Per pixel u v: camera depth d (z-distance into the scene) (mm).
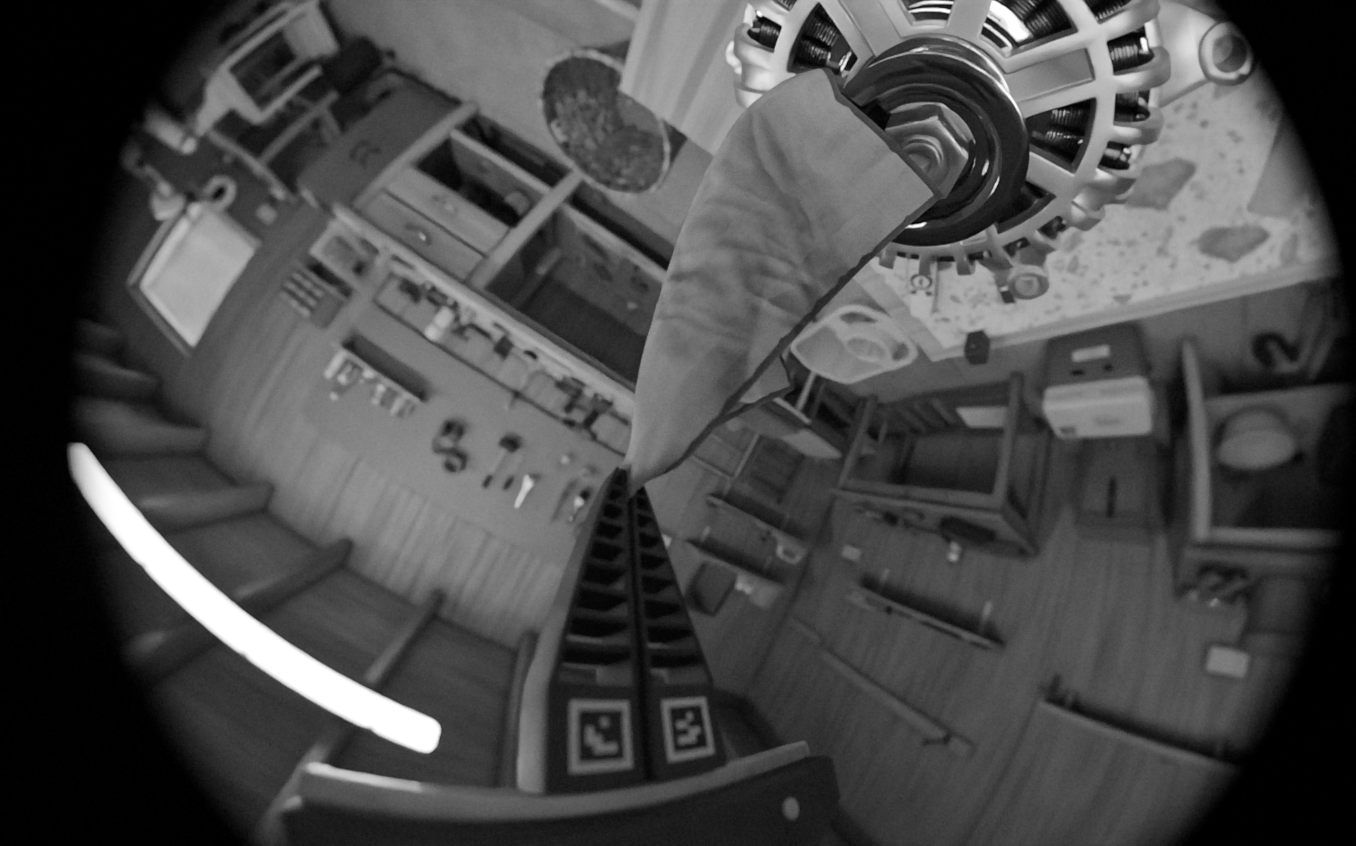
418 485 1564
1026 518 1419
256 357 1194
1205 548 446
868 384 2106
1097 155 106
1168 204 175
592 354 2062
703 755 64
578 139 790
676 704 71
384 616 1256
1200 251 177
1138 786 413
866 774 1267
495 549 1721
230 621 462
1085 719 682
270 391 1232
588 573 92
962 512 1249
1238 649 295
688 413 124
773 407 1896
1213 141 106
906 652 1560
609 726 58
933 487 2017
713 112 367
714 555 2162
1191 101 100
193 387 966
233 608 501
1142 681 632
